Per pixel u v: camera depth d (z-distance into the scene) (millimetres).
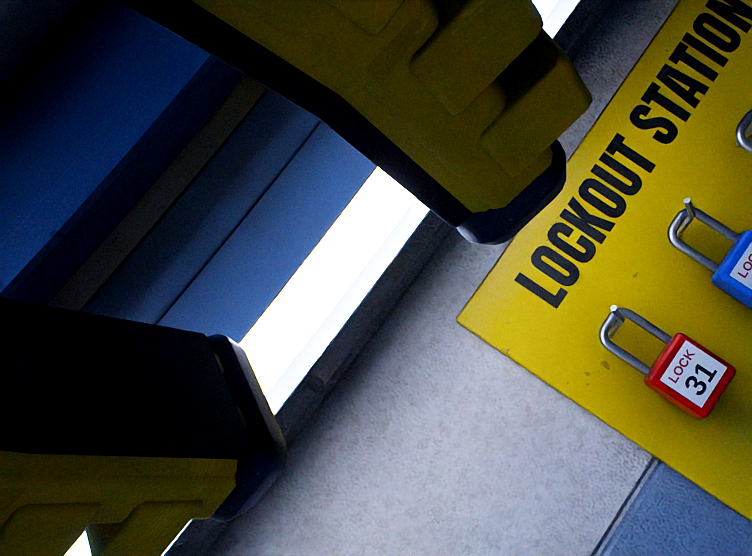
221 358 98
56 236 249
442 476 485
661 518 489
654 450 489
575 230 510
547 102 71
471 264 508
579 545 483
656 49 533
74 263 262
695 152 523
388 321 499
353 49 58
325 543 474
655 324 503
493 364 498
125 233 350
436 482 484
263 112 293
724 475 490
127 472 82
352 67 59
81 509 81
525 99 69
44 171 252
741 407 497
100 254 344
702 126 527
